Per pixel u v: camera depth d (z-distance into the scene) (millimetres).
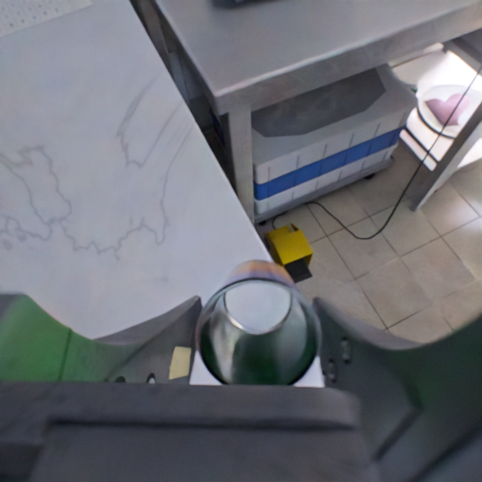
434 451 56
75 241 357
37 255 350
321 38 500
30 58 498
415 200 1348
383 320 1204
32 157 411
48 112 446
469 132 1007
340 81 1134
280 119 1062
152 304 323
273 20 524
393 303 1231
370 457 83
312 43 495
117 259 346
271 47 493
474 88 1482
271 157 992
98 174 396
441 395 54
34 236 361
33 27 533
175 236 356
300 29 511
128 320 317
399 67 1578
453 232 1354
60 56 499
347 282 1274
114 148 414
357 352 91
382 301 1235
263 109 1084
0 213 376
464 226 1365
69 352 53
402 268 1291
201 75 476
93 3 559
